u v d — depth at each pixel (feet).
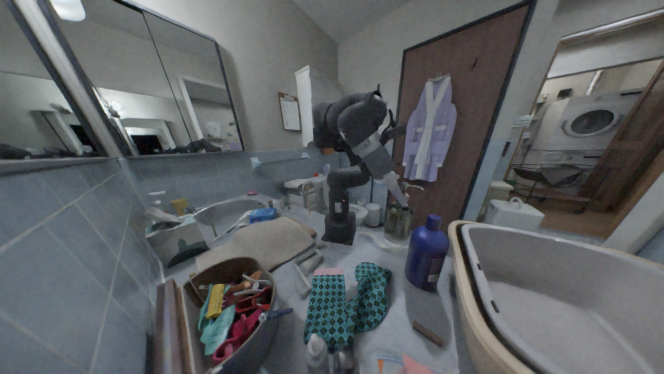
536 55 3.182
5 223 0.345
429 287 1.093
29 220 0.405
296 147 4.870
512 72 3.402
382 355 0.696
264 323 0.722
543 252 1.030
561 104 7.627
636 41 5.623
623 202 6.507
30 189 0.458
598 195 6.829
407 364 0.616
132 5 1.996
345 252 1.565
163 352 0.567
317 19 4.507
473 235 1.189
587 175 7.579
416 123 4.466
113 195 1.194
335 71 5.818
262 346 0.717
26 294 0.316
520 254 1.093
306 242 1.698
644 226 0.905
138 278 0.878
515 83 3.457
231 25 2.943
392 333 0.878
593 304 0.870
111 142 2.084
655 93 5.606
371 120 1.026
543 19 3.009
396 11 4.318
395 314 0.975
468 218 4.823
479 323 0.582
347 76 5.770
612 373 0.645
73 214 0.599
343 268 1.362
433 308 0.999
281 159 4.453
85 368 0.357
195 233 1.587
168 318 0.684
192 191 2.889
